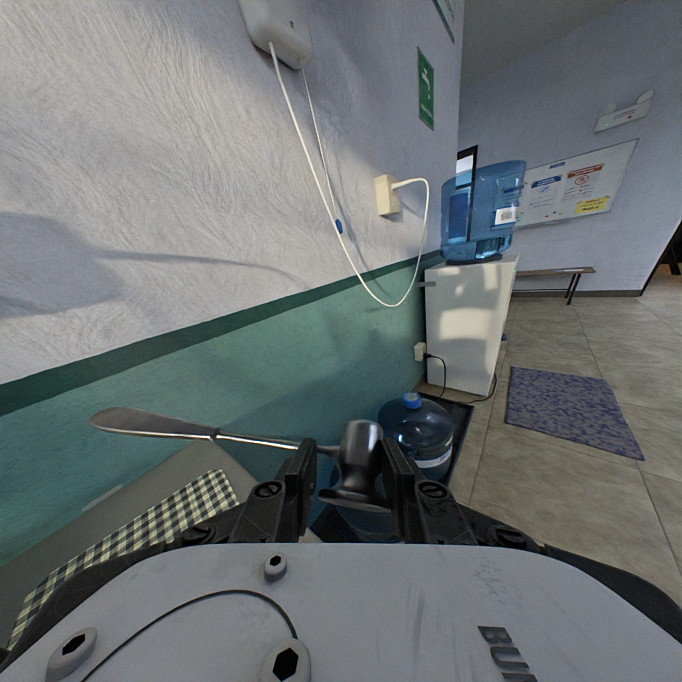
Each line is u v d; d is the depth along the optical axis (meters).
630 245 2.045
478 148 2.218
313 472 0.106
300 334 0.521
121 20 0.235
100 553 0.235
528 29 1.535
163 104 0.272
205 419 0.385
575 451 0.881
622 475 0.777
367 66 0.526
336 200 0.530
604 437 0.909
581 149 1.884
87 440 0.276
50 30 0.205
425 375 1.459
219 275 0.358
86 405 0.269
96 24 0.224
